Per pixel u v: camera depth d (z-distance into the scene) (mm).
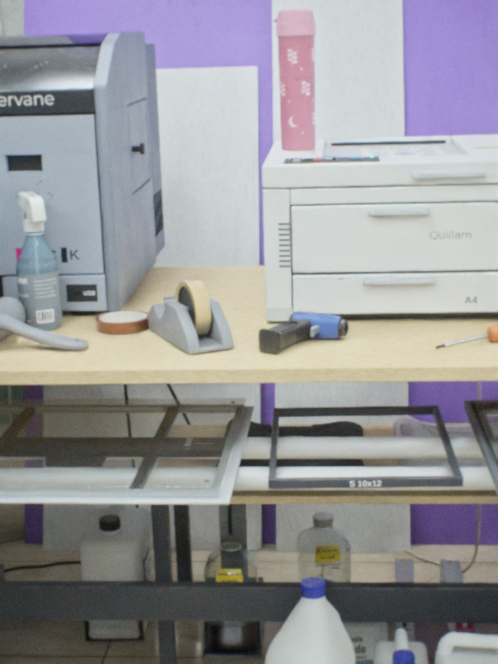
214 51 3020
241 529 2496
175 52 3027
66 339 1891
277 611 2166
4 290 2097
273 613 2168
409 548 2892
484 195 1929
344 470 1766
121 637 2514
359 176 1934
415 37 2982
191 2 3029
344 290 1982
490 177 1919
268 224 1967
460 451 1876
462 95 2968
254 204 2982
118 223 2093
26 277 1985
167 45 3030
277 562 2864
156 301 2211
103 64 2035
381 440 1890
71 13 3052
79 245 2066
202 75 3009
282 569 2827
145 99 2410
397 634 2091
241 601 2166
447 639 1972
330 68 2984
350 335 1927
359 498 2183
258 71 3009
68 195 2045
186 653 2461
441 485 1685
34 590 2190
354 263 1969
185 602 2174
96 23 3046
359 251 1964
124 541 2463
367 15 2986
